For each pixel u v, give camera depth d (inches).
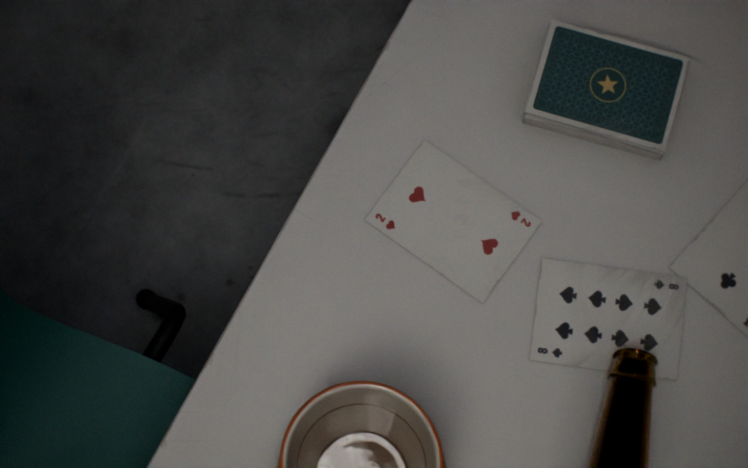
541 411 37.39
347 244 38.36
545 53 38.85
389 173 38.79
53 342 48.67
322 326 37.87
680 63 38.79
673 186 38.71
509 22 39.73
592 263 38.25
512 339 37.80
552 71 38.75
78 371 48.95
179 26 70.52
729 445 37.20
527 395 37.48
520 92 39.29
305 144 69.21
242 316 37.93
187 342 67.11
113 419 49.00
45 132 69.34
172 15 70.65
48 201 68.59
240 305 38.00
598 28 39.69
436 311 37.96
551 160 38.87
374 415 35.28
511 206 38.55
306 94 69.76
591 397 37.47
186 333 67.20
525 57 39.51
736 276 38.15
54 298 67.56
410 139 39.00
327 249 38.33
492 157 38.89
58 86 69.85
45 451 48.73
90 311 67.43
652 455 37.14
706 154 38.91
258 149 69.15
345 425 36.01
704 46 39.58
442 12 39.80
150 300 61.04
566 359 37.65
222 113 69.55
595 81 38.70
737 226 38.45
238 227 68.31
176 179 68.83
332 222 38.49
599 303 37.99
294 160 69.03
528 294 38.06
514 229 38.42
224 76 69.96
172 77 69.95
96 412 48.99
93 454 48.85
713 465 37.08
